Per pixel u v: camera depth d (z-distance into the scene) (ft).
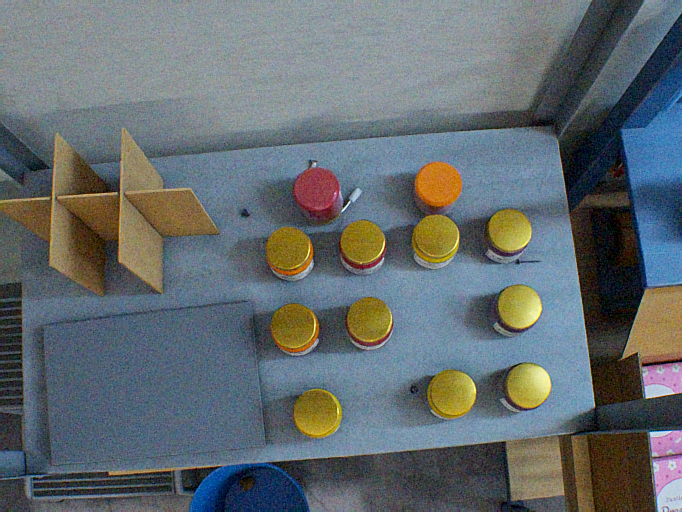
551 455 7.026
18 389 6.171
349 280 3.575
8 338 6.247
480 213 3.633
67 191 3.138
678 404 2.503
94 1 2.555
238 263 3.597
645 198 3.436
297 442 3.427
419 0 2.758
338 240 3.614
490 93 3.598
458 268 3.580
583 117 3.958
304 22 2.848
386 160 3.691
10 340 6.243
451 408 3.230
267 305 3.555
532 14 2.903
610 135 3.652
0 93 3.121
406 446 3.418
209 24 2.795
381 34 2.985
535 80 3.488
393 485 7.561
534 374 3.255
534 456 7.027
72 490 6.779
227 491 7.493
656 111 3.317
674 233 3.401
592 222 5.001
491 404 3.451
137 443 3.367
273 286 3.573
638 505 3.642
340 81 3.361
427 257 3.416
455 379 3.255
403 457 7.617
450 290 3.560
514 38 3.085
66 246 3.103
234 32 2.871
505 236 3.379
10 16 2.569
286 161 3.696
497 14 2.890
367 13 2.822
